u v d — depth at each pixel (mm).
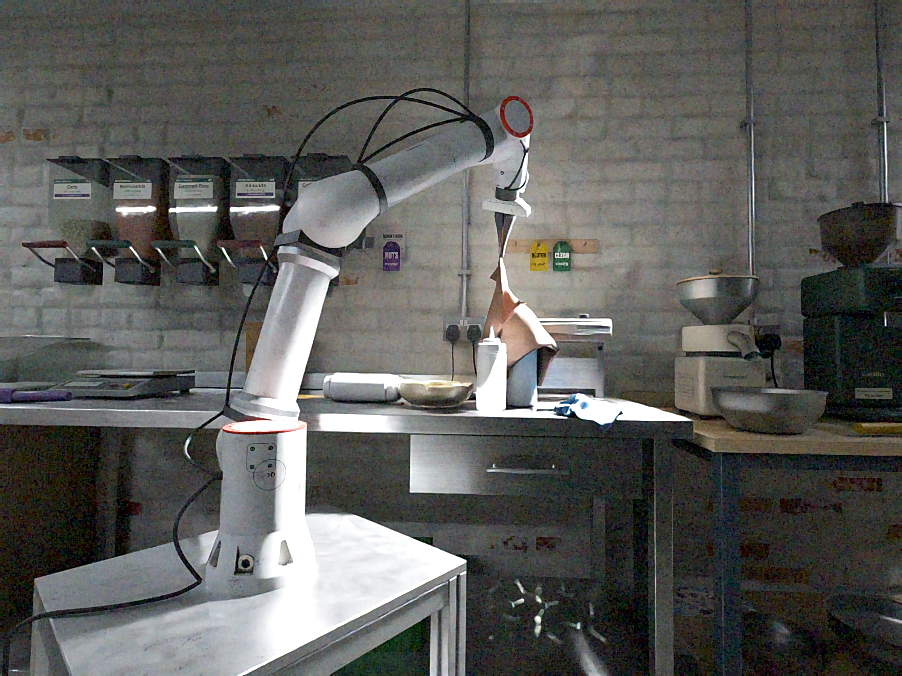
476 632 1225
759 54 1614
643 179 1626
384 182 748
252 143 1705
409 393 1104
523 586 1471
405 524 1620
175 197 1381
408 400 1129
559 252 1591
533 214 1637
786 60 1613
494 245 1642
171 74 1724
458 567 698
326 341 1657
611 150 1631
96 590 610
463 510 1610
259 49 1713
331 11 1703
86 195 1396
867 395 1291
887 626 1247
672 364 1595
